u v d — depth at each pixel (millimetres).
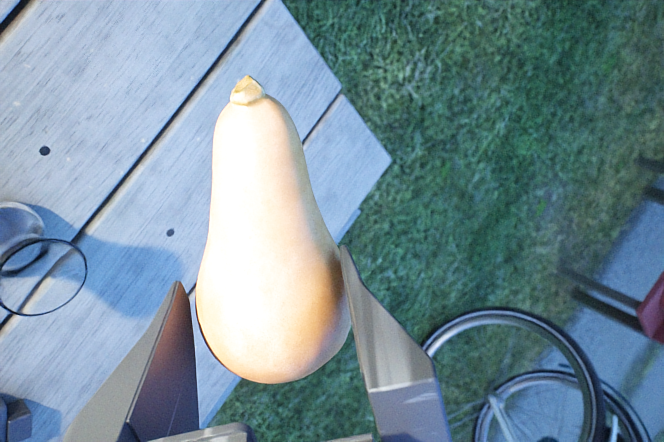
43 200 531
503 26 2125
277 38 624
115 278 605
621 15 2606
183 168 607
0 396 565
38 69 492
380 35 1767
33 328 571
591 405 2189
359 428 2488
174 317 247
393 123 1946
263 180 227
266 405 2056
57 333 588
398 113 1944
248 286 237
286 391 2085
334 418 2356
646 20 2761
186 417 243
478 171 2374
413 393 188
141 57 540
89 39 508
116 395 212
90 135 536
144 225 603
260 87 226
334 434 2391
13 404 578
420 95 1969
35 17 478
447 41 1968
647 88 3037
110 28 515
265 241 234
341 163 752
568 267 3270
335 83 697
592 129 2846
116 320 624
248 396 1979
